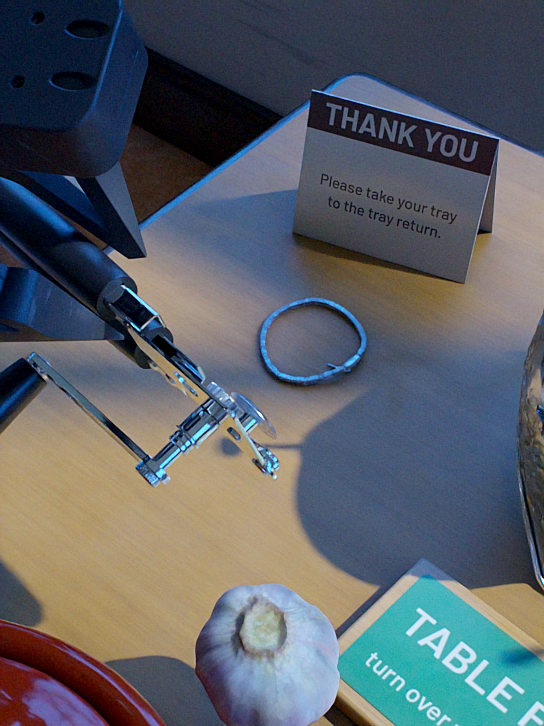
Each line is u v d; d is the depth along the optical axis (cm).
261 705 44.3
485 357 64.3
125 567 55.7
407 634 52.0
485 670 50.9
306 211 70.1
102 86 32.9
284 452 60.1
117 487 58.7
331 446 60.3
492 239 70.6
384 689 50.3
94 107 32.6
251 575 55.3
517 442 55.8
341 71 162.8
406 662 51.1
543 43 139.4
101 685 41.7
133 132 196.5
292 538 56.7
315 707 45.0
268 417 61.6
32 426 61.4
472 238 66.6
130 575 55.4
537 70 142.0
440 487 58.6
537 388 50.4
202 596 54.6
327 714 50.8
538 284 68.0
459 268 67.7
